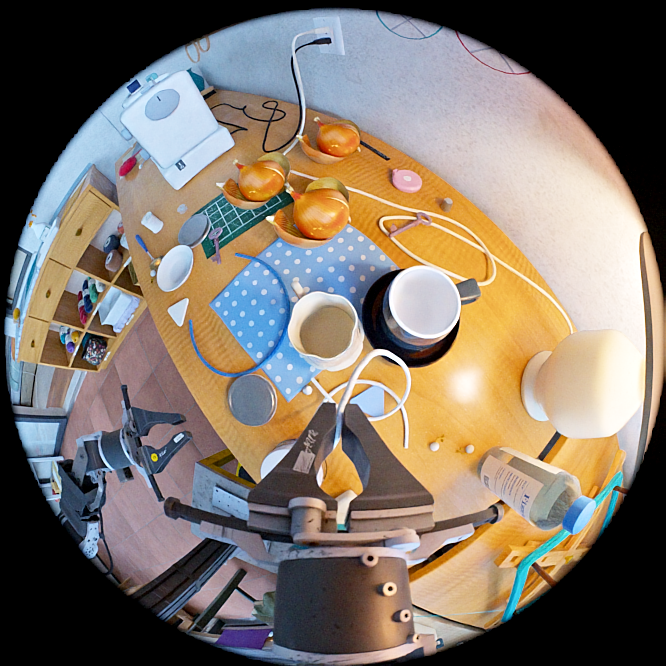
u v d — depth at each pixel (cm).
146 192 46.0
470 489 28.5
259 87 47.6
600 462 23.8
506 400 30.1
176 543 99.7
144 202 45.1
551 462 27.0
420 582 25.9
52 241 41.2
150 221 38.2
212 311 36.8
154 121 23.0
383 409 31.6
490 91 14.6
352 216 36.9
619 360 11.5
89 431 119.6
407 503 9.9
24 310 38.8
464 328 32.5
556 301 31.1
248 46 26.7
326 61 26.6
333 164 39.3
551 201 21.8
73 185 45.8
